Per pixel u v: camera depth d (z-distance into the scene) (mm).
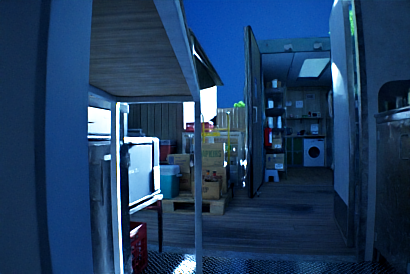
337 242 1981
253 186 3705
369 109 1630
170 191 3035
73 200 67
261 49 4830
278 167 5515
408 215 1169
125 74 692
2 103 54
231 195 3599
